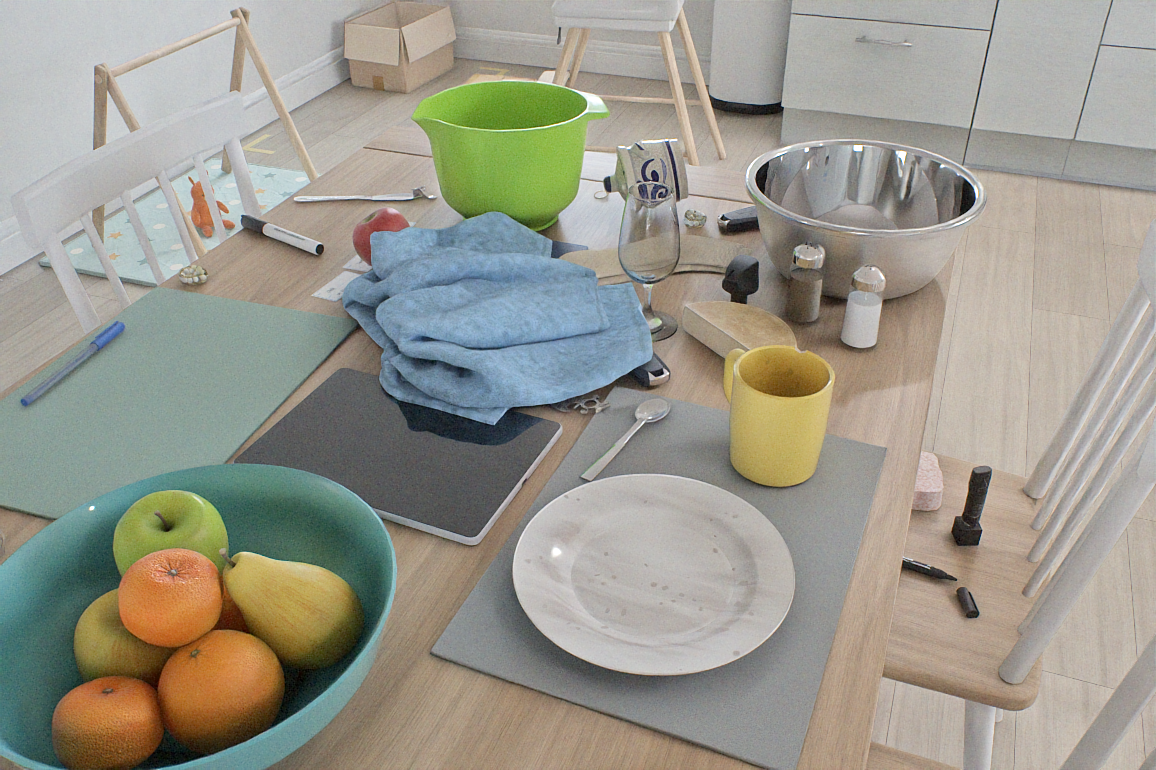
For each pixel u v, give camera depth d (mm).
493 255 1089
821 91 3332
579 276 1127
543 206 1235
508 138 1167
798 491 866
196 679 620
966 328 2525
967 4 3043
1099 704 1598
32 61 2778
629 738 669
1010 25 3032
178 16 3247
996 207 3099
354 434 929
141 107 3176
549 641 733
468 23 4304
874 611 759
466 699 696
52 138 2888
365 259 1182
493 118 1346
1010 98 3139
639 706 686
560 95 1313
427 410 959
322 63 3989
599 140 3580
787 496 861
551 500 859
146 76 3171
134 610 623
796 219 1067
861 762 653
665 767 651
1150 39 2923
